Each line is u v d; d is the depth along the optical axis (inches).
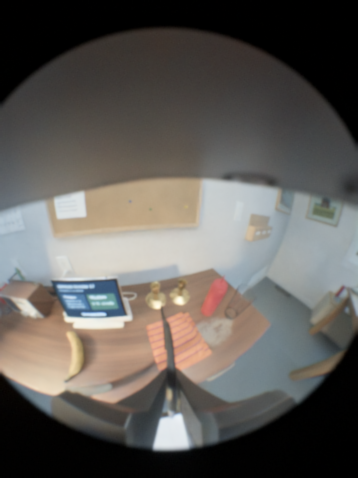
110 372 4.32
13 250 7.27
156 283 13.72
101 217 11.54
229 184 15.56
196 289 16.69
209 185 14.61
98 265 14.37
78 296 8.46
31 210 7.50
